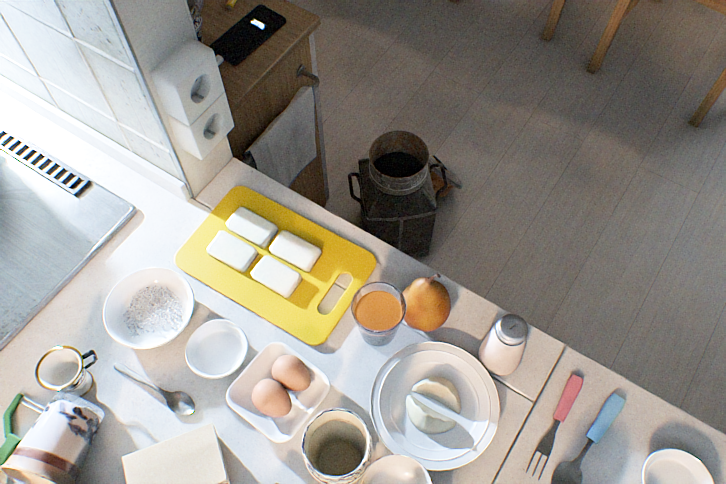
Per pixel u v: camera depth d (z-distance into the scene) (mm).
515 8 2496
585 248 1988
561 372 912
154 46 820
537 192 2089
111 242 1022
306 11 1354
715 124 2213
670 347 1833
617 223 2030
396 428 867
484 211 2057
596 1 2508
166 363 925
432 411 865
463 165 2144
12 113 1150
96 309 967
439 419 853
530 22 2459
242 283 977
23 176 1074
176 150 962
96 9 760
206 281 979
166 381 912
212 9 1359
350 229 1028
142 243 1020
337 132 2217
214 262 994
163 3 798
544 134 2202
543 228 2024
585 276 1942
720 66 2338
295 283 965
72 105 1054
